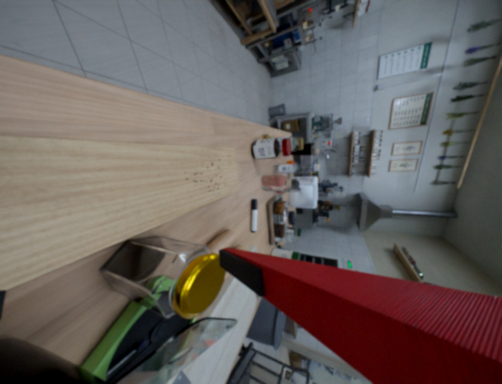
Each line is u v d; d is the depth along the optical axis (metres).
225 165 0.336
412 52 2.583
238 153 0.425
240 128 0.432
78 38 0.789
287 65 3.102
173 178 0.222
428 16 2.394
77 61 0.787
